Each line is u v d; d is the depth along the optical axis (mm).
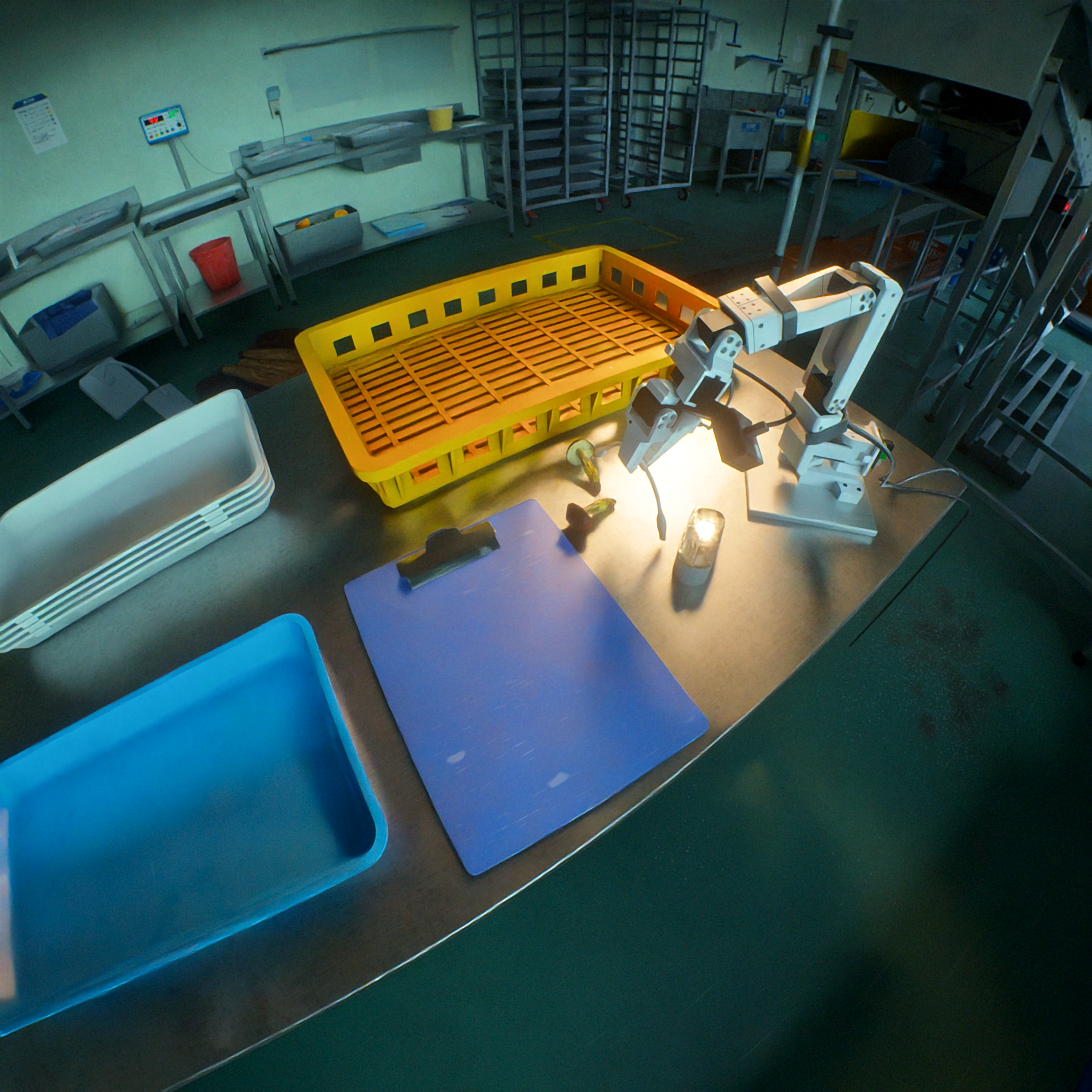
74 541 487
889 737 1179
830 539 520
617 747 387
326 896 312
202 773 361
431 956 898
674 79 3750
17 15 1258
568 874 1016
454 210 3333
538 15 2571
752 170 4585
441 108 2500
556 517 540
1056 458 1546
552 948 916
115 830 321
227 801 349
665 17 3230
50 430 2163
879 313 369
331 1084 710
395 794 364
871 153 1366
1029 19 640
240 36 1975
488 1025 812
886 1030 750
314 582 489
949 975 800
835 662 1326
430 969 880
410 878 325
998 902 881
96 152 1931
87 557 471
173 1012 244
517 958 902
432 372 711
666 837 1063
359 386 693
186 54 1878
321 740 387
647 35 3298
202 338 2598
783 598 474
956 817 1028
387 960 287
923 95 1269
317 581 490
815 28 3943
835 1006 799
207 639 445
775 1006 814
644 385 432
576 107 3004
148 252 2512
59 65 1523
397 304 719
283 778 365
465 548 499
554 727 398
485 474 582
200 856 318
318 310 2746
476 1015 824
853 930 897
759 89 4265
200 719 391
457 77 2886
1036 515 1684
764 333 367
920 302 2960
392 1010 820
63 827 315
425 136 2517
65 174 1892
